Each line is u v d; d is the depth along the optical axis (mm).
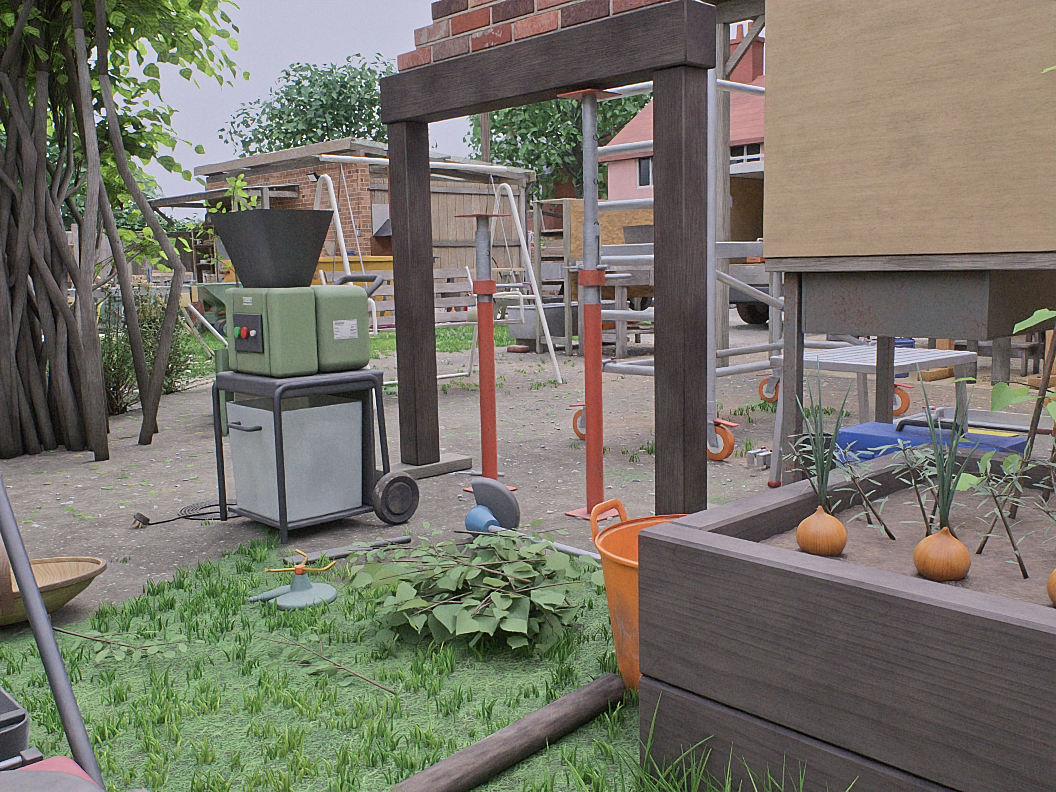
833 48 2365
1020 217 2098
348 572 2732
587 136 3214
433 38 3681
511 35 3384
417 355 3983
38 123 4724
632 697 1960
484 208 18436
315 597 2544
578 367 8149
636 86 4352
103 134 5868
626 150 4434
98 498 3810
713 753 1428
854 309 2448
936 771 1180
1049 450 4300
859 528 1657
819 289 2513
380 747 1732
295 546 3089
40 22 4809
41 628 1309
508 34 3389
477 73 3489
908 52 2235
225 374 3273
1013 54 2074
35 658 2236
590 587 2637
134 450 4823
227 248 3233
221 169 19451
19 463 4557
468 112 3683
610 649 2213
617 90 4432
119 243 5198
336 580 2744
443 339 11530
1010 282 2285
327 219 3144
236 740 1825
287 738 1779
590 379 3314
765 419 5324
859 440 2624
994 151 2122
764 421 5260
